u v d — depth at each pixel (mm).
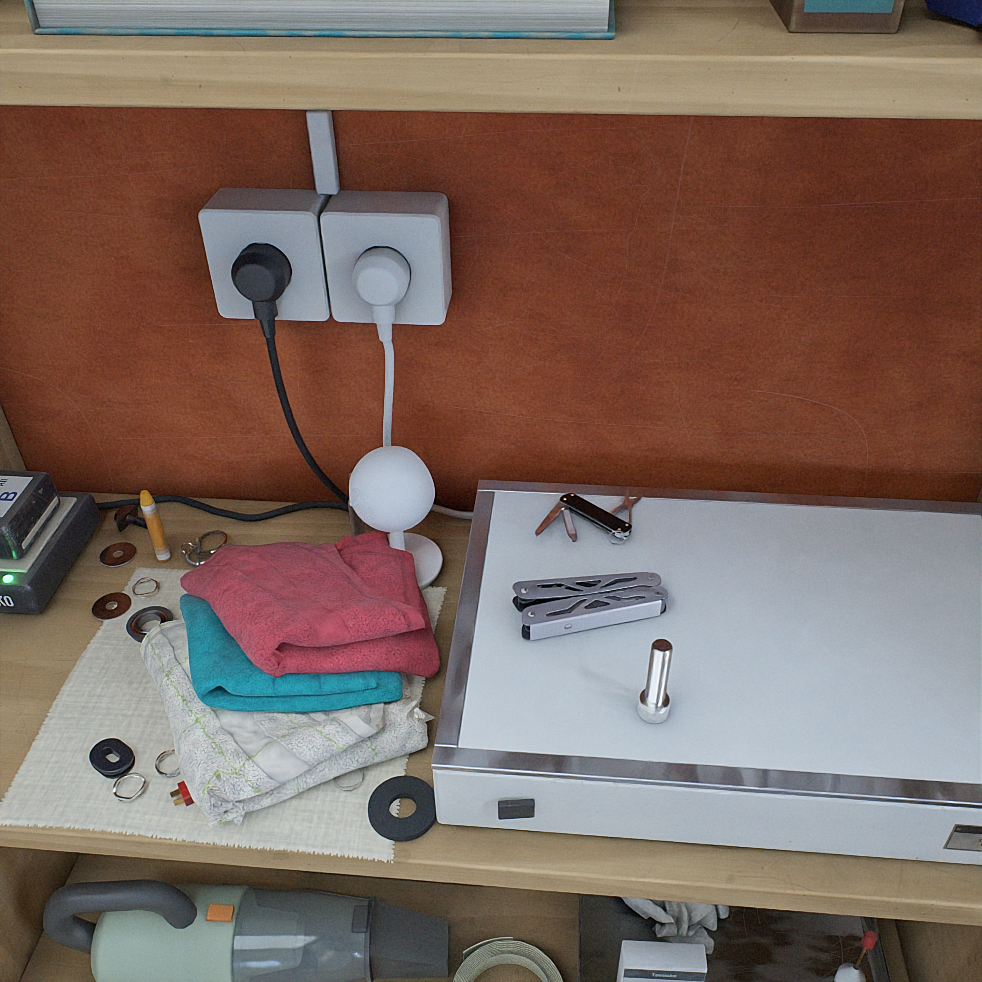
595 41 372
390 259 645
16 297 759
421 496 703
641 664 609
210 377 790
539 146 646
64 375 802
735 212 662
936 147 623
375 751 615
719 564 682
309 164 669
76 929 847
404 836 581
